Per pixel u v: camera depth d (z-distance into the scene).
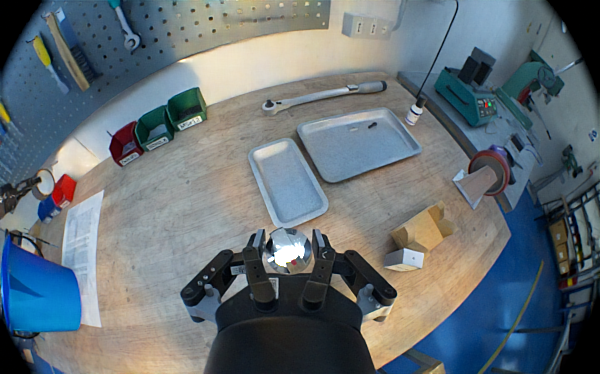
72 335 0.158
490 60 0.336
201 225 0.340
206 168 0.401
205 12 0.269
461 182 0.365
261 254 0.155
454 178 0.380
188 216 0.349
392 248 0.315
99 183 0.395
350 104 0.500
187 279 0.291
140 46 0.255
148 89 0.378
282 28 0.384
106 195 0.374
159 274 0.291
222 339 0.052
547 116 0.760
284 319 0.055
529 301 0.698
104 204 0.361
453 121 0.497
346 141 0.427
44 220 0.292
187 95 0.456
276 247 0.167
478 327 0.784
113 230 0.328
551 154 0.875
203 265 0.305
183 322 0.253
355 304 0.089
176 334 0.240
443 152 0.424
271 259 0.178
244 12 0.308
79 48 0.133
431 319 0.245
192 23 0.279
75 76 0.159
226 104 0.510
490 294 0.894
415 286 0.279
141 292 0.270
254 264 0.116
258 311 0.084
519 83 0.493
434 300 0.262
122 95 0.338
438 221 0.306
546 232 1.012
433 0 0.286
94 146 0.392
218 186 0.379
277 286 0.104
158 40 0.271
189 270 0.299
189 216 0.349
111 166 0.424
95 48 0.171
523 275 0.872
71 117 0.249
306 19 0.375
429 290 0.272
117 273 0.281
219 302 0.099
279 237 0.171
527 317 0.613
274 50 0.453
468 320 0.840
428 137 0.448
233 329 0.054
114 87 0.295
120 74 0.279
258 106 0.497
